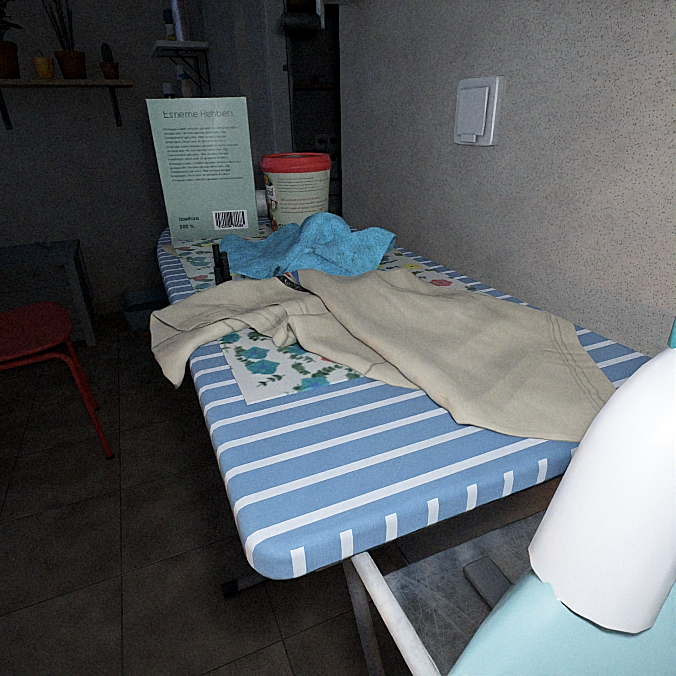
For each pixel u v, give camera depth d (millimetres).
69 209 2545
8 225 2467
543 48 519
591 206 502
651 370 133
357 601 717
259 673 985
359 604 716
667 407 123
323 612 1100
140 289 2854
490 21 581
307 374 343
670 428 121
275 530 218
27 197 2451
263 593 1147
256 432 286
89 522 1365
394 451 266
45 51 2253
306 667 993
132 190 2627
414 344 362
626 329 492
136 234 2724
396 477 247
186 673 989
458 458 260
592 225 505
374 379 334
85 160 2486
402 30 750
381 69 828
